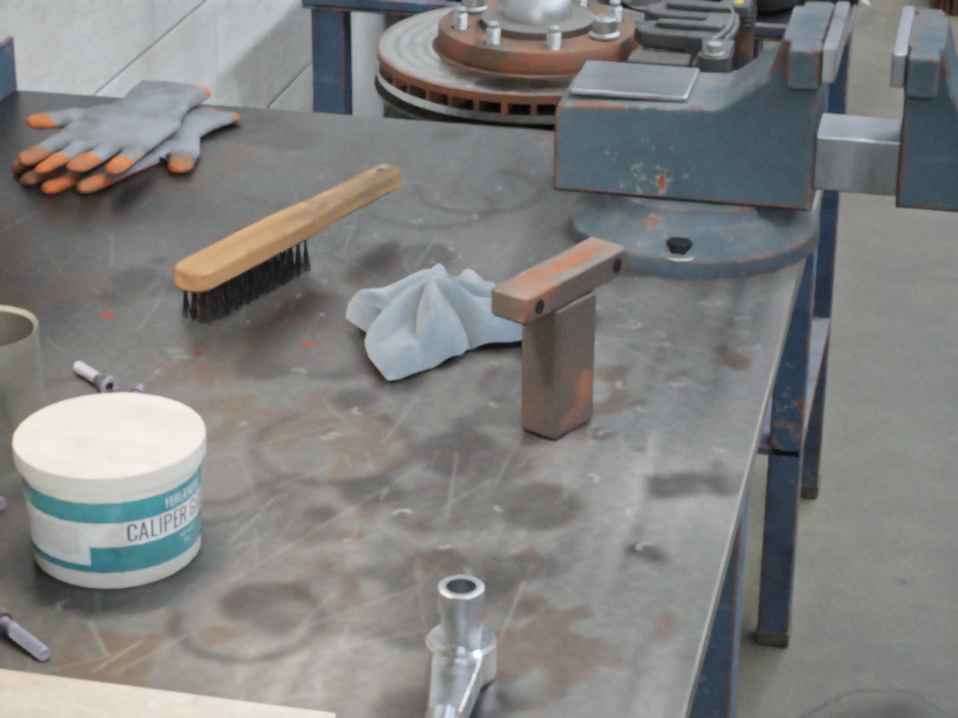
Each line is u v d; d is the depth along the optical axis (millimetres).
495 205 1882
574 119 1770
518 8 2420
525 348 1487
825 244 3172
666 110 1752
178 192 1906
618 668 1255
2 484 1443
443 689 1197
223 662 1259
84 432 1340
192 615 1303
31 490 1319
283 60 3050
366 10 2738
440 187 1919
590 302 1487
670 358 1617
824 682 2897
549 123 2323
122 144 1948
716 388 1573
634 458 1479
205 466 1466
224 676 1246
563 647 1274
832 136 1751
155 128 1979
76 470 1297
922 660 2944
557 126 1777
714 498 1431
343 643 1277
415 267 1763
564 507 1420
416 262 1772
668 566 1355
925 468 3421
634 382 1581
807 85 1699
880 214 4353
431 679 1208
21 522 1399
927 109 1709
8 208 1871
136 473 1295
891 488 3364
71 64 2338
